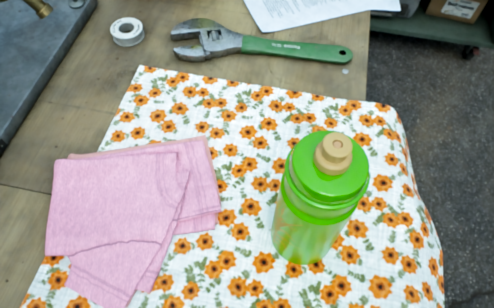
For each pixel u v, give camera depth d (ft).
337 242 1.532
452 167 5.032
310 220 1.107
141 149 1.647
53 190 1.533
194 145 1.695
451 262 4.369
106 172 1.588
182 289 1.419
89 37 2.116
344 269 1.472
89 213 1.507
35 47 2.046
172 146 1.669
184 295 1.408
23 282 1.427
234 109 1.868
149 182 1.586
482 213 4.698
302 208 1.081
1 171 1.667
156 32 2.150
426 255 1.551
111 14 2.219
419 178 4.933
